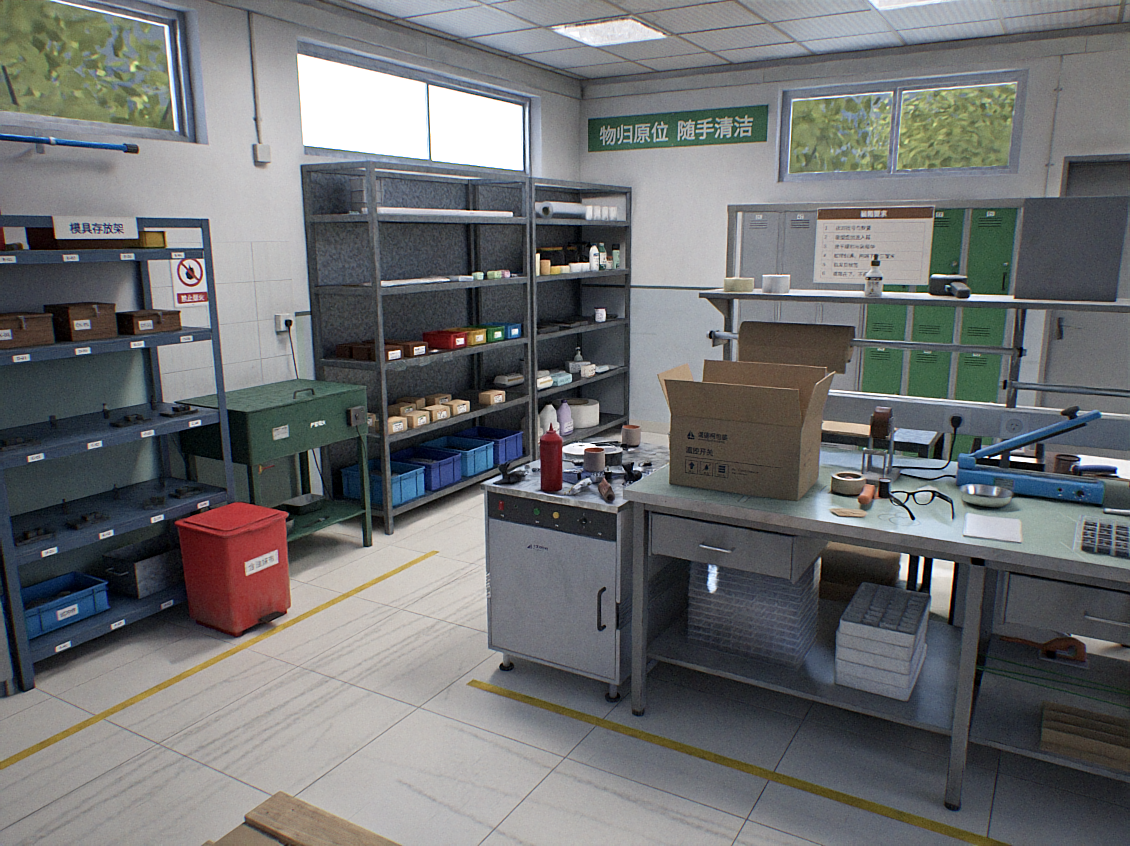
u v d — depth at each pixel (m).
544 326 6.226
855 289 5.768
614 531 2.891
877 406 2.871
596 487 3.059
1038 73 5.397
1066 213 2.649
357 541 4.695
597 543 2.934
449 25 5.135
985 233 5.317
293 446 4.054
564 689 3.156
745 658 2.965
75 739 2.853
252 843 1.810
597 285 7.242
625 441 3.640
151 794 2.570
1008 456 2.994
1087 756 2.395
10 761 2.733
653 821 2.443
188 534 3.562
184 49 4.041
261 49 4.304
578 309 7.292
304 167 4.576
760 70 6.192
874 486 2.814
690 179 6.660
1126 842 2.352
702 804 2.517
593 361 7.401
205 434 3.975
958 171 5.805
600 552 2.935
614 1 4.625
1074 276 2.671
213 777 2.649
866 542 2.459
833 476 2.742
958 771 2.452
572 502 2.930
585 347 7.415
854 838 2.371
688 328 6.904
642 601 2.877
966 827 2.413
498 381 6.165
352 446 5.142
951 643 3.067
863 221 3.082
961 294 2.767
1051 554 2.211
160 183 3.912
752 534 2.625
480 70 5.760
